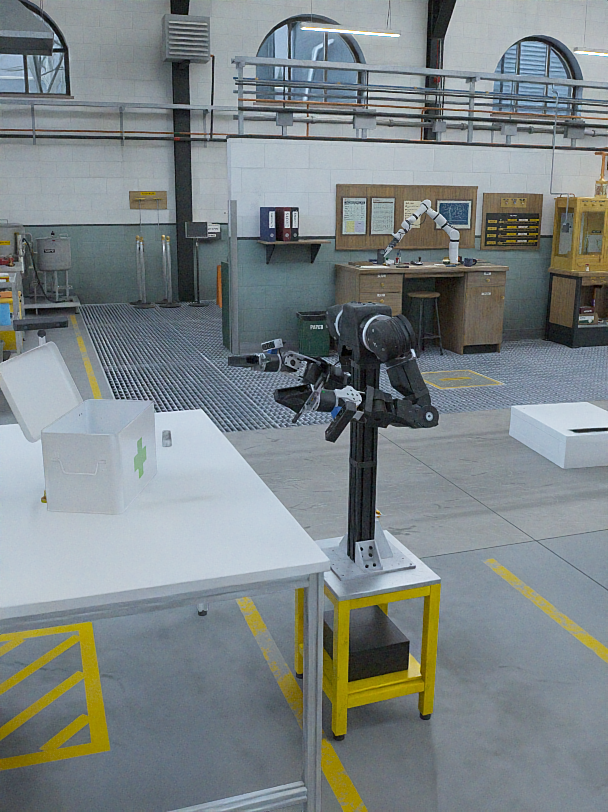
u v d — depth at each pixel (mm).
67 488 1862
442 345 8322
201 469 2185
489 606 3044
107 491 1854
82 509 1873
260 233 7653
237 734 2302
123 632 2843
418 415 2011
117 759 2189
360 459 2243
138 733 2300
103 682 2544
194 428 2571
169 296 11300
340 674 2216
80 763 2169
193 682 2551
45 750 2218
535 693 2499
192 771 2147
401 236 7845
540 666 2646
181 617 2951
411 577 2259
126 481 1894
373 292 7467
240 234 7612
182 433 2516
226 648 2749
